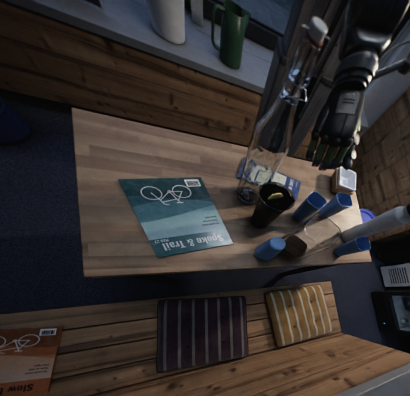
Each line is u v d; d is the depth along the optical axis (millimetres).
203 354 590
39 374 475
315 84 559
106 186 359
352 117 255
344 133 263
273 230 492
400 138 1237
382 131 1344
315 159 307
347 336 818
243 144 1273
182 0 662
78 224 911
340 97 247
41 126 916
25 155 874
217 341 615
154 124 1086
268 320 749
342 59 232
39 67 761
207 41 829
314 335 776
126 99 915
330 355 631
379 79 1097
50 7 607
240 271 1200
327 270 1489
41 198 872
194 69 813
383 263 1777
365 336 1535
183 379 559
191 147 439
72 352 513
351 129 261
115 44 714
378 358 573
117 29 680
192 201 415
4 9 606
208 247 412
